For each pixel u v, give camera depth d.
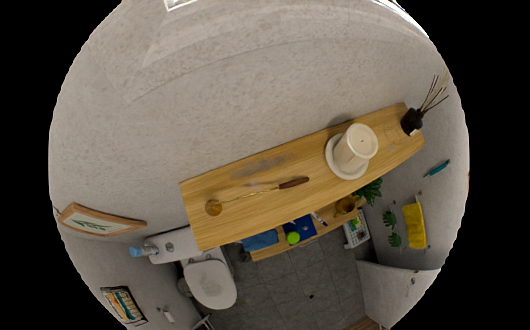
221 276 1.175
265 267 1.587
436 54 0.151
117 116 0.156
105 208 0.353
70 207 0.230
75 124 0.117
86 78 0.086
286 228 1.036
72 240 0.408
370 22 0.122
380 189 1.225
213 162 0.366
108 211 0.379
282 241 1.015
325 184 0.373
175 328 0.838
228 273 1.188
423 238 0.664
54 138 0.089
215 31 0.110
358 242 1.457
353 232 1.492
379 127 0.406
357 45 0.182
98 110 0.131
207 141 0.288
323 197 0.365
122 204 0.376
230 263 1.582
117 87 0.109
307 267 1.559
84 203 0.274
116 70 0.094
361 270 1.391
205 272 1.185
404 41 0.147
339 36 0.144
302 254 1.605
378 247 1.386
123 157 0.225
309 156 0.393
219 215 0.366
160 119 0.198
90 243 0.595
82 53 0.053
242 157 0.396
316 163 0.387
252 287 1.524
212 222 0.362
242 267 1.596
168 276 1.308
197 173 0.385
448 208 0.474
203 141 0.283
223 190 0.381
